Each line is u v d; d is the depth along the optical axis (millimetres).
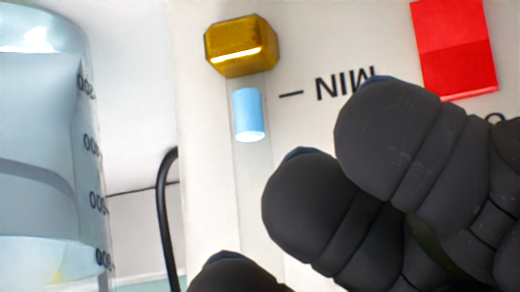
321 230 174
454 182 154
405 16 286
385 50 285
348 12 293
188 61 309
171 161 585
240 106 282
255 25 284
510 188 151
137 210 648
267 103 293
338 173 178
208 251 287
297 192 175
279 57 293
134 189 654
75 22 422
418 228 175
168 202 642
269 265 278
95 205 390
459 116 158
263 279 186
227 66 288
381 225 175
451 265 171
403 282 175
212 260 193
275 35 294
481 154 154
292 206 175
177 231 633
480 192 153
